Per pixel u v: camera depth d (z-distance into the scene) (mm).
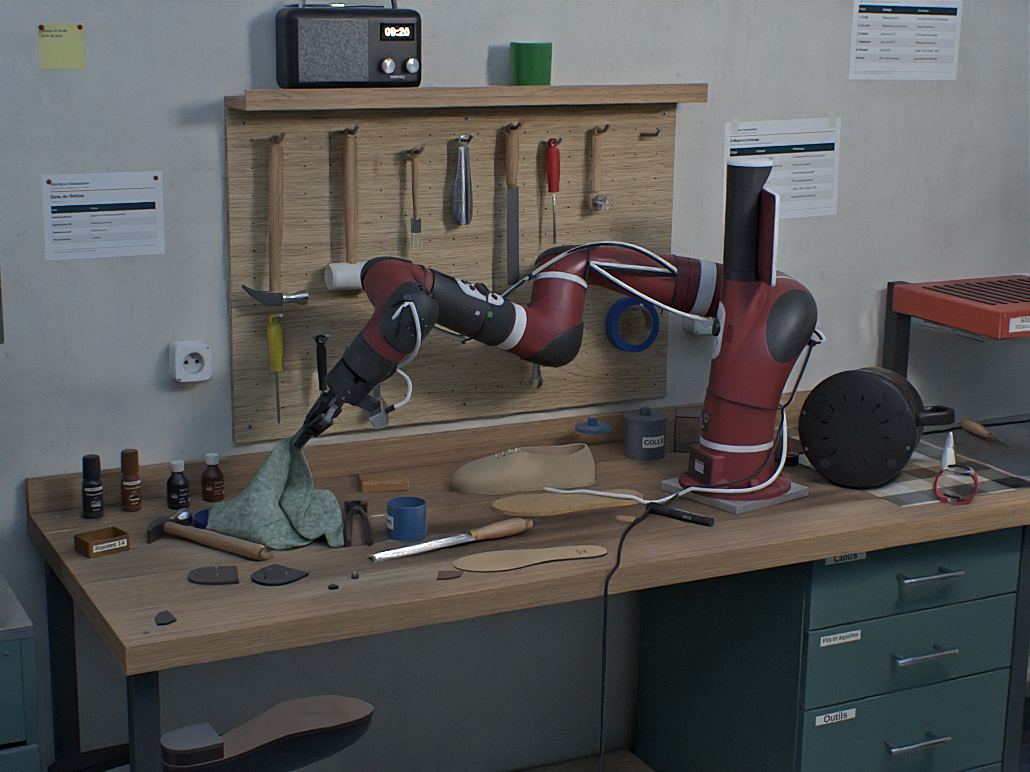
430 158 3202
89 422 3031
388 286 2864
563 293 3178
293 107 2942
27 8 2831
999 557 3226
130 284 3011
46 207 2915
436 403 3320
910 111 3716
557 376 3432
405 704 3457
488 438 3383
